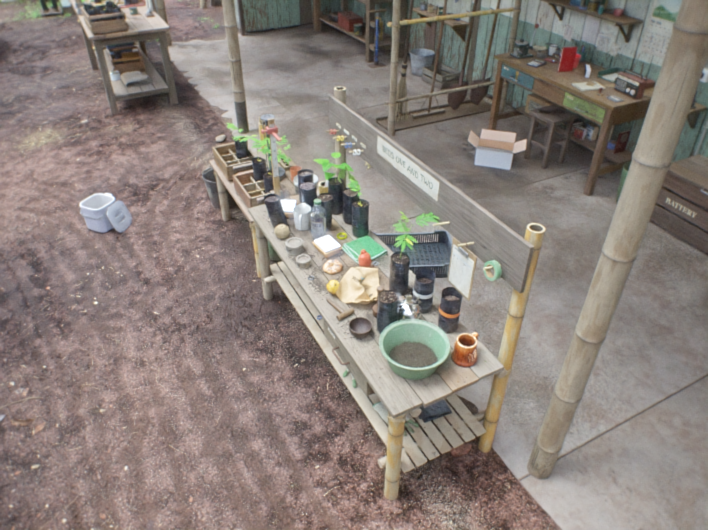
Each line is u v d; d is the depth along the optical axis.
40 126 5.506
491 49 5.913
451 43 6.477
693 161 4.024
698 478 2.488
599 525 2.315
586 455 2.586
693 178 3.810
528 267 1.927
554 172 4.812
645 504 2.390
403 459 2.340
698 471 2.517
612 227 1.736
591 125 4.765
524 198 4.455
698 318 3.343
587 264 3.764
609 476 2.498
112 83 5.917
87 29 5.414
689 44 1.364
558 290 3.544
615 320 3.325
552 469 2.472
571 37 4.955
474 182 4.654
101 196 4.064
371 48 6.993
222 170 3.736
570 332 3.241
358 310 2.453
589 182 4.440
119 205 4.020
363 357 2.231
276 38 7.994
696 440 2.650
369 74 6.780
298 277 2.634
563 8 4.918
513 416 2.763
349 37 8.060
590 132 4.786
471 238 2.163
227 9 4.716
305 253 2.786
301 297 3.163
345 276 2.542
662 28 4.177
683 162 4.002
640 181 1.599
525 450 2.607
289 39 7.957
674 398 2.855
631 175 1.618
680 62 1.395
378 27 6.784
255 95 6.191
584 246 3.933
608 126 4.144
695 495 2.422
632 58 4.479
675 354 3.104
